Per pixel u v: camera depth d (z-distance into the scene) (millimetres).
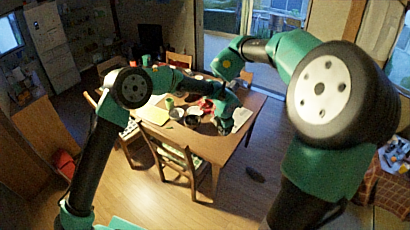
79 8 2627
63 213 291
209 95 634
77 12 2831
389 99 94
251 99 1364
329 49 129
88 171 337
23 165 1057
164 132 1083
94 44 3446
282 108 2390
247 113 1216
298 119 157
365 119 91
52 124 1279
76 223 295
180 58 1872
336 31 1532
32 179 1159
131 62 1555
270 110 2353
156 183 1509
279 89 2805
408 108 1286
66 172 1284
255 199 1377
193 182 1155
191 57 1778
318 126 131
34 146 1148
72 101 2582
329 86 125
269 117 2236
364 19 1197
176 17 2760
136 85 383
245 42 395
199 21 2574
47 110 1199
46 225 1015
